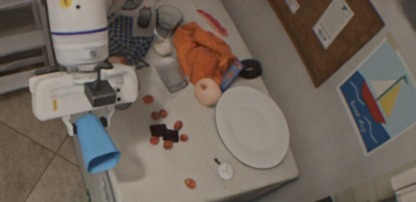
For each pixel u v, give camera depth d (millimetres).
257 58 1097
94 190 1414
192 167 950
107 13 608
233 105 974
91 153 638
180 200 931
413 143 505
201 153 958
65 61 578
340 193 829
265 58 1049
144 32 1041
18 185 1813
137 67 647
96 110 982
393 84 522
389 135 585
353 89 677
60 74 610
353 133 727
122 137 965
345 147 775
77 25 529
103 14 538
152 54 1023
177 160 953
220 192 936
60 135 1868
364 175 716
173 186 938
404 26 417
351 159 760
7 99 1912
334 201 864
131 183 939
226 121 959
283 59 951
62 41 555
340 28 634
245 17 1072
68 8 513
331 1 624
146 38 1034
